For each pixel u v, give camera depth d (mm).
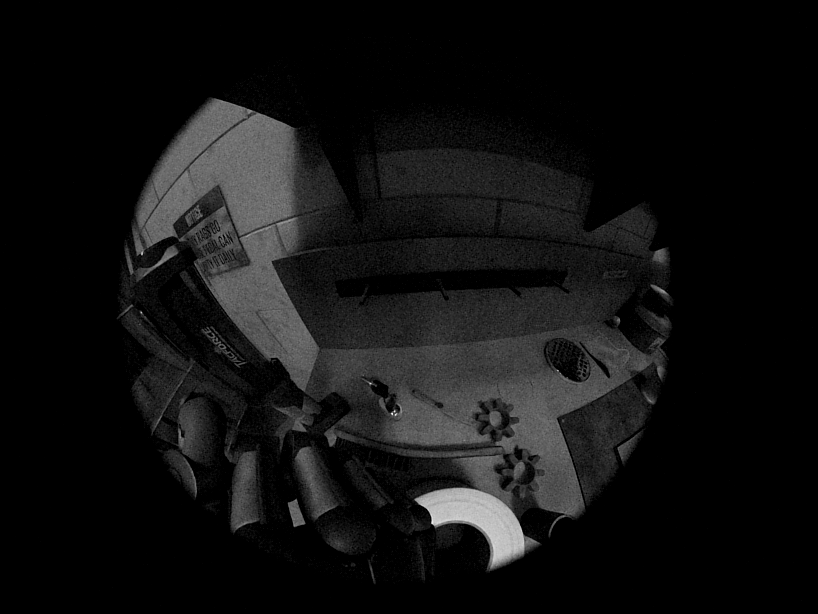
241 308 376
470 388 293
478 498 94
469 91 91
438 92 102
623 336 268
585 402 196
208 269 281
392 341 380
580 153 122
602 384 204
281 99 72
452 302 303
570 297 283
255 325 421
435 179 201
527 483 127
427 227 250
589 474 95
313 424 218
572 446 146
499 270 255
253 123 120
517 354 332
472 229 247
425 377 327
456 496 101
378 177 203
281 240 264
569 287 265
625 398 150
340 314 328
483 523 72
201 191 167
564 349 307
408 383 321
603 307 298
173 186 135
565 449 150
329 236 261
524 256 234
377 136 163
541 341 345
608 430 129
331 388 322
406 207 231
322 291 292
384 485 56
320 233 257
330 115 95
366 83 83
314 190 210
